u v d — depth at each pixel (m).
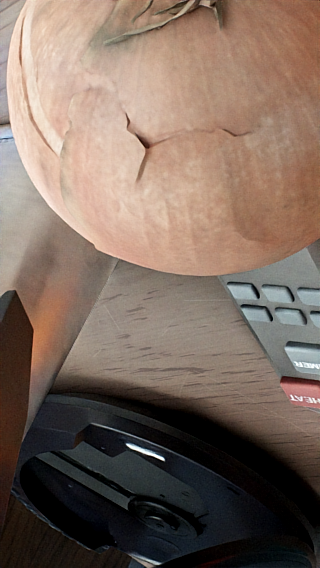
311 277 0.321
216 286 0.372
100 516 0.533
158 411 0.460
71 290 0.318
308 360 0.351
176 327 0.404
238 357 0.404
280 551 0.442
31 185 0.322
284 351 0.358
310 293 0.324
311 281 0.322
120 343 0.430
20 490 0.518
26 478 0.514
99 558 0.741
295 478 0.466
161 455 0.449
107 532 0.548
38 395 0.311
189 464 0.443
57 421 0.455
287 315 0.338
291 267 0.321
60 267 0.316
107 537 0.557
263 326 0.351
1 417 0.181
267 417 0.432
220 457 0.444
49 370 0.314
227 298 0.375
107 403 0.454
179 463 0.446
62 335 0.316
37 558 0.707
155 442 0.442
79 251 0.321
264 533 0.471
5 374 0.182
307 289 0.325
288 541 0.449
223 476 0.442
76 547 0.729
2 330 0.183
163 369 0.433
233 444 0.462
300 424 0.426
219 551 0.424
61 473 0.509
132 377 0.449
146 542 0.538
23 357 0.192
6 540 0.693
